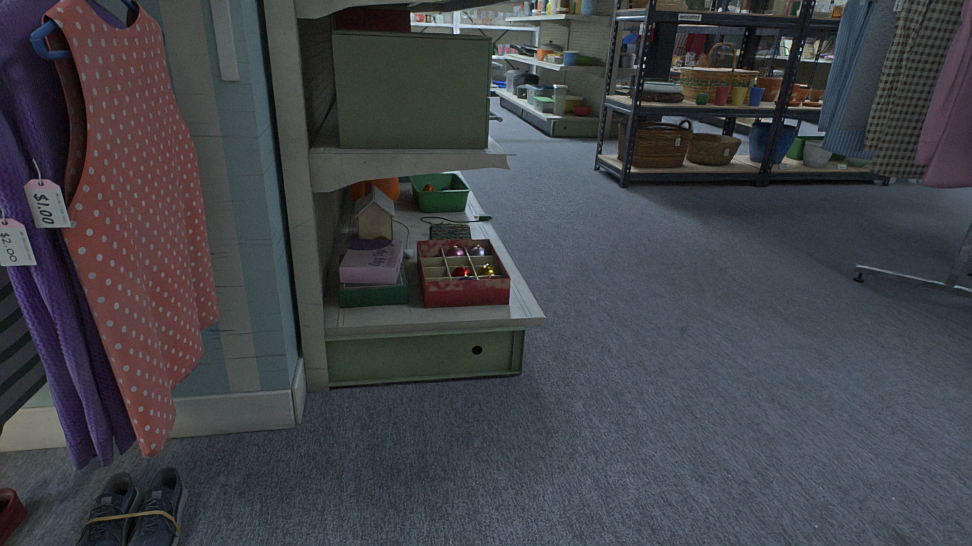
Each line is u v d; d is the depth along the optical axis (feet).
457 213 6.902
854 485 3.640
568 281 6.454
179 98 2.954
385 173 3.784
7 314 2.124
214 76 2.939
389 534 3.143
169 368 2.365
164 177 2.267
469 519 3.262
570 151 13.597
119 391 2.072
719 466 3.752
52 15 1.562
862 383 4.747
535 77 19.450
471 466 3.658
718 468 3.734
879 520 3.379
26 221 1.586
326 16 5.879
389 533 3.149
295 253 3.832
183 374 2.466
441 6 6.900
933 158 4.733
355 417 4.067
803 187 11.153
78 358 1.814
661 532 3.232
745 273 6.893
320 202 4.605
